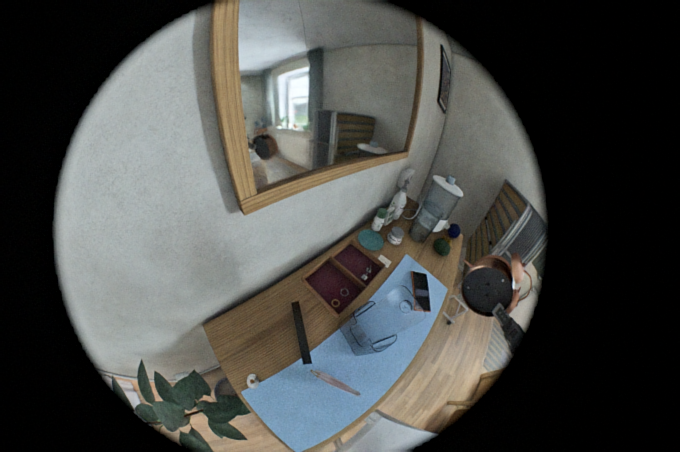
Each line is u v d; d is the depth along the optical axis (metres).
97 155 0.054
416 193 1.333
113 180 0.088
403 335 0.311
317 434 0.135
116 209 0.106
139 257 0.161
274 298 0.422
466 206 1.046
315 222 0.423
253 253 0.340
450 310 0.975
